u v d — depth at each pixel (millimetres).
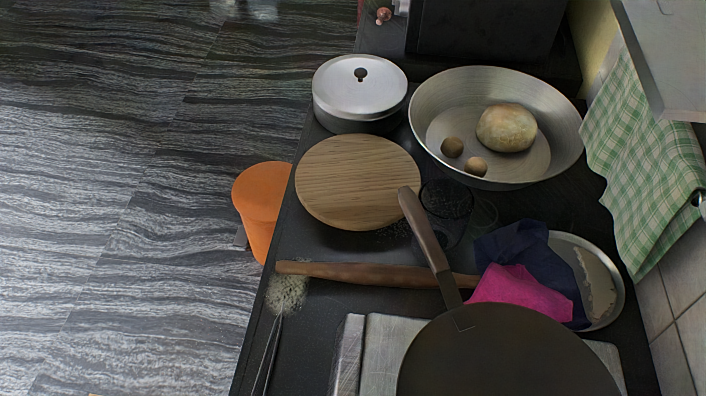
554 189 988
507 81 1116
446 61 1248
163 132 2247
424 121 1075
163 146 2191
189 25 2790
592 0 1212
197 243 1875
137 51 2626
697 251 692
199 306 1713
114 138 2215
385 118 1038
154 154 2159
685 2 569
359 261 873
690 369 678
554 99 1068
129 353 1603
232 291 1752
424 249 680
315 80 1072
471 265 873
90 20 2799
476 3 1128
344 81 1071
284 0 2980
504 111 1034
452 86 1116
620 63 831
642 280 826
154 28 2763
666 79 477
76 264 1806
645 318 804
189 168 2113
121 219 1937
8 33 2701
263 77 2512
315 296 828
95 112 2320
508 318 653
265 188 1619
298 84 2484
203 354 1607
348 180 930
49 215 1941
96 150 2166
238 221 1944
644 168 729
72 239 1873
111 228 1909
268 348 761
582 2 1280
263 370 748
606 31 1108
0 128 2239
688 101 457
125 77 2487
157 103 2369
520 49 1199
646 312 803
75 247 1851
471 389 598
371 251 886
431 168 1016
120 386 1537
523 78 1102
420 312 814
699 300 676
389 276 818
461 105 1137
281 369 750
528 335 642
